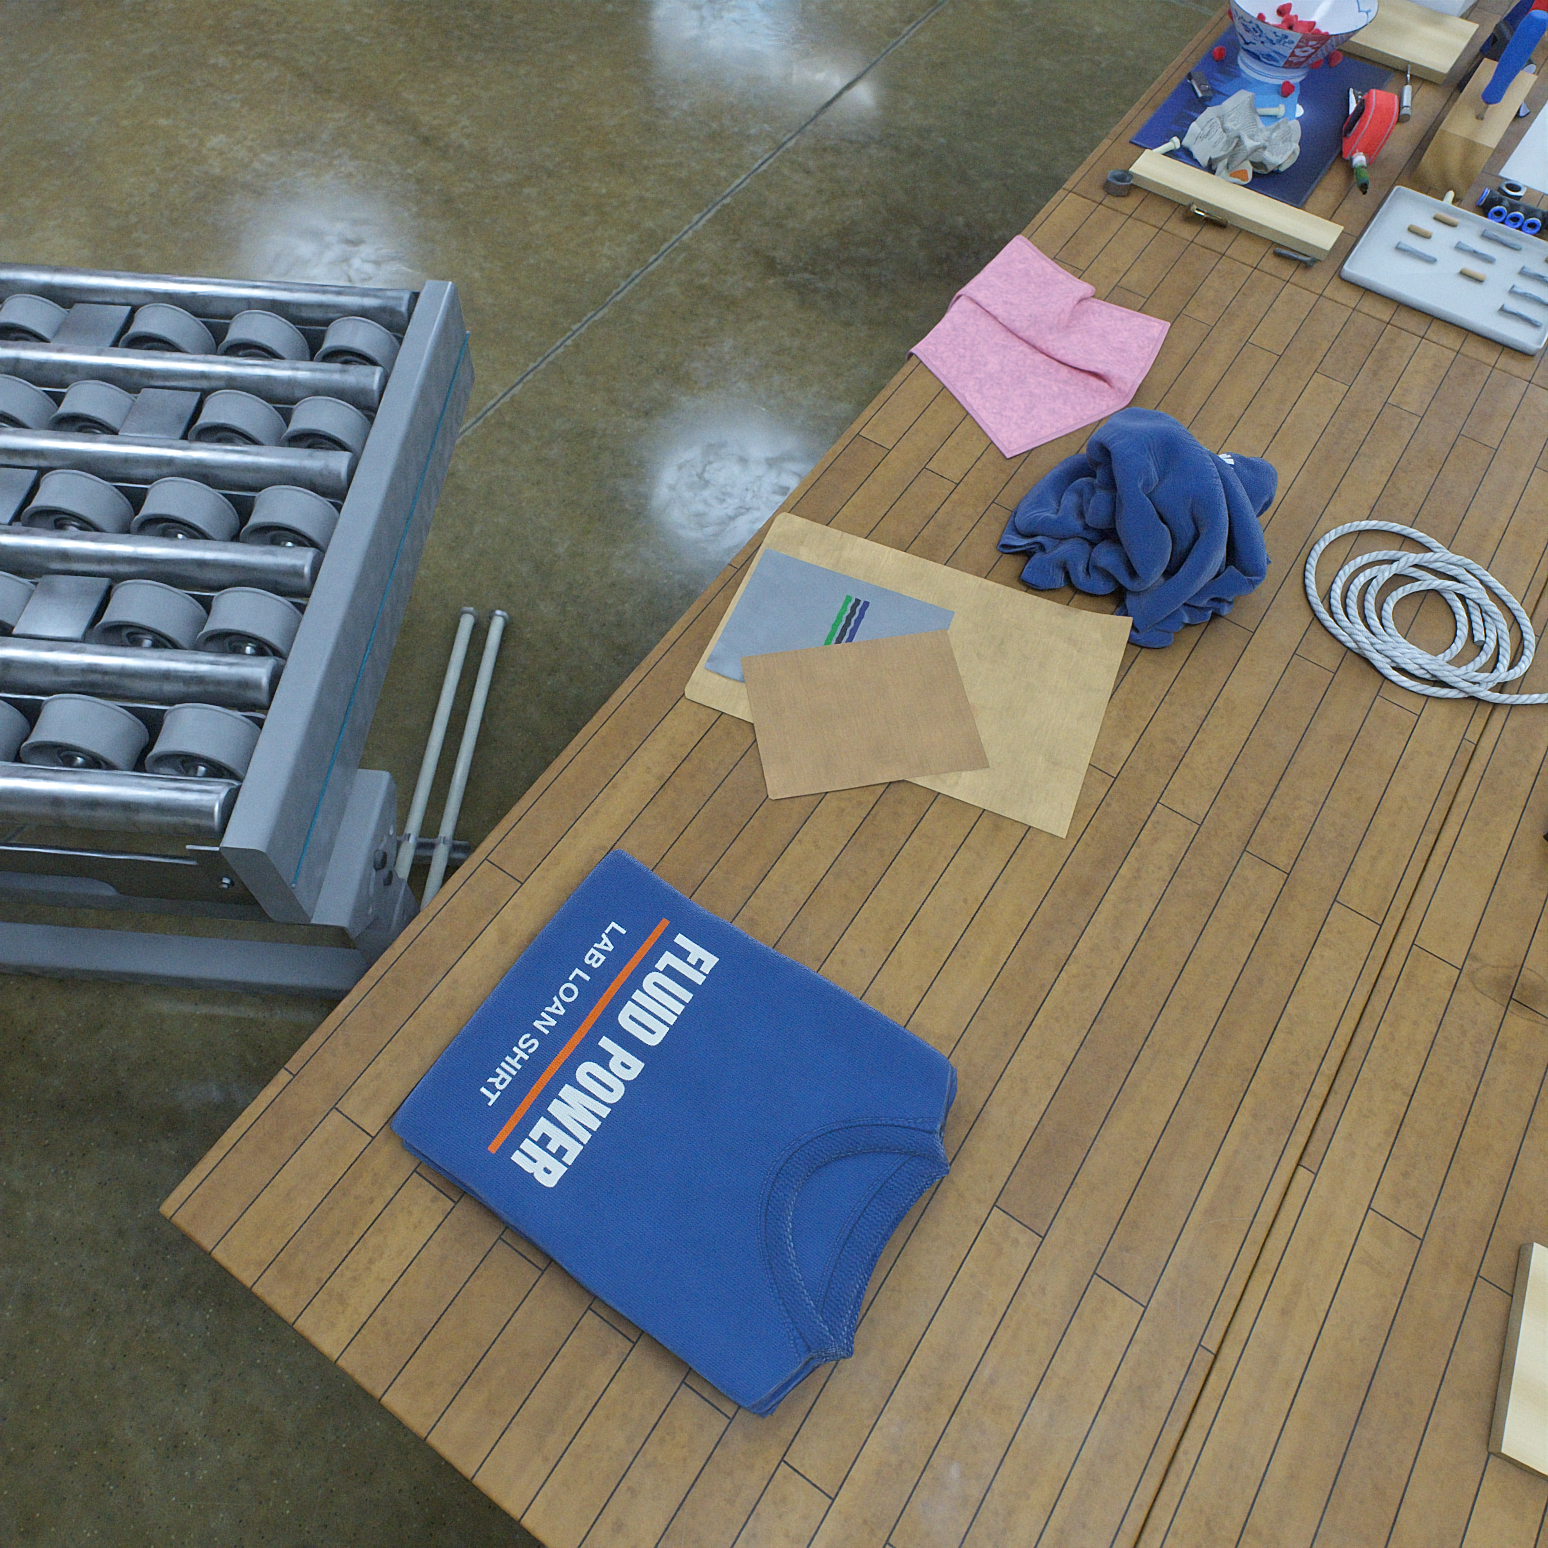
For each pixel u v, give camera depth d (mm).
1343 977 978
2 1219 1695
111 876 1224
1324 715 1106
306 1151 891
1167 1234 875
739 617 1142
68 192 2836
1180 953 985
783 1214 824
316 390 1498
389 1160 889
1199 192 1466
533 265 2742
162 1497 1533
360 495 1387
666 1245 811
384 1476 1550
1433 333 1371
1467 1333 847
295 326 1594
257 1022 1846
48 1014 1845
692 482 2422
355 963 1658
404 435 1452
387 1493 1541
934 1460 800
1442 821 1054
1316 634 1152
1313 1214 885
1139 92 3139
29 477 1409
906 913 997
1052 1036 948
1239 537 1097
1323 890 1017
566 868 1011
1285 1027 956
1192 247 1438
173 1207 869
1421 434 1290
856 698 1099
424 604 2253
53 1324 1630
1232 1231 877
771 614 1146
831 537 1197
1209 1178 896
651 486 2414
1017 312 1360
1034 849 1030
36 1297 1646
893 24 3274
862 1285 827
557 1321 837
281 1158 888
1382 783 1071
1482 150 1445
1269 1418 817
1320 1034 953
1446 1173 901
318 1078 918
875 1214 831
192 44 3152
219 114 3002
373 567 1374
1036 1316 846
